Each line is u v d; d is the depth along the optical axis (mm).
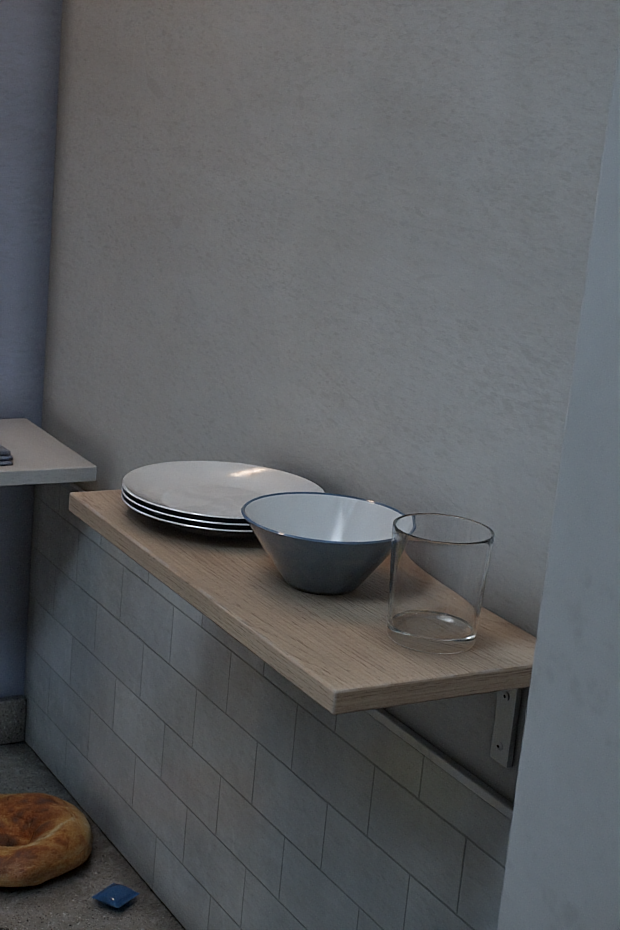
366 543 1297
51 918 1901
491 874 1357
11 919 1891
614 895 722
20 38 2099
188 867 1885
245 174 1694
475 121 1338
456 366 1377
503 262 1313
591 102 1210
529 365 1290
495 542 1341
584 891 740
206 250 1782
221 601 1309
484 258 1335
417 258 1421
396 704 1179
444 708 1418
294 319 1618
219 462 1619
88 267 2081
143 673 1973
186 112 1809
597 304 712
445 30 1369
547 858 763
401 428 1457
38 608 2285
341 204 1529
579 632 734
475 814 1373
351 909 1563
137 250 1944
